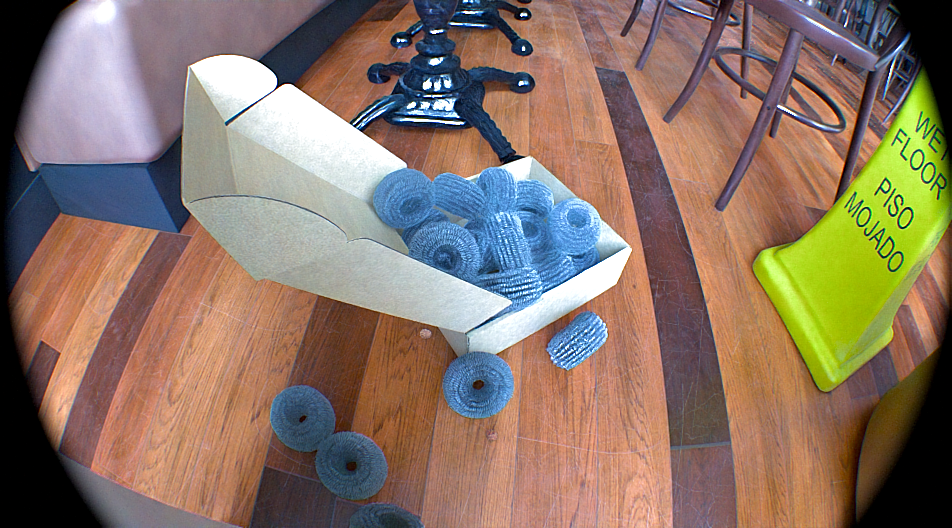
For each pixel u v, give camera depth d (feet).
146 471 1.253
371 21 4.840
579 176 2.789
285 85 1.349
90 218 2.283
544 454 1.564
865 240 1.513
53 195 2.139
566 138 3.094
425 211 1.951
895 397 1.236
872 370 1.724
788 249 2.062
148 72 1.510
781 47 6.434
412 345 1.892
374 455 1.395
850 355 1.585
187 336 1.787
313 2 3.156
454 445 1.580
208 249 2.192
